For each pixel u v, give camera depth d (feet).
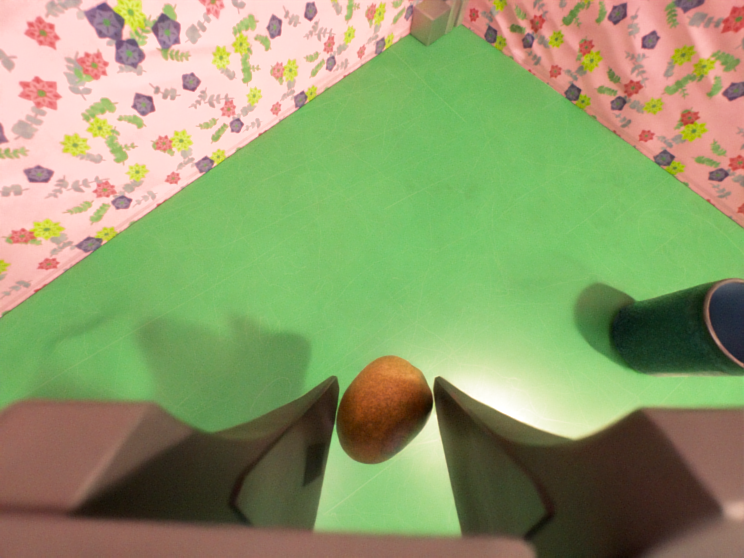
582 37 1.182
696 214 1.225
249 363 0.968
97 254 1.045
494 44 1.434
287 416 0.280
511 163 1.247
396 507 0.875
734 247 1.189
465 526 0.315
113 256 1.046
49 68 0.656
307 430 0.306
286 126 1.242
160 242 1.070
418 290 1.068
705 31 0.949
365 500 0.876
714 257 1.171
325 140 1.232
